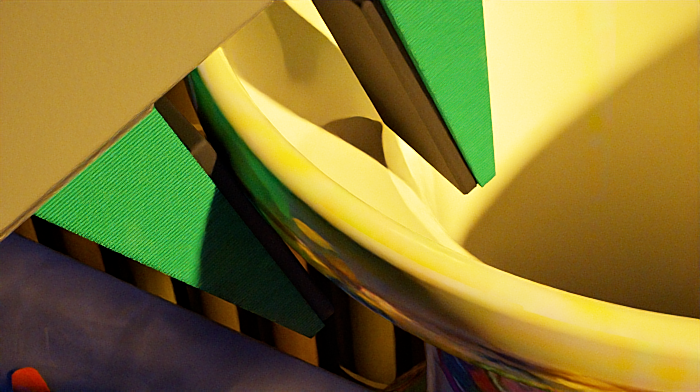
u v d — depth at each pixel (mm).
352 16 136
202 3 90
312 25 166
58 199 121
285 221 127
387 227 118
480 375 168
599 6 198
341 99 160
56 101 88
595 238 228
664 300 240
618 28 201
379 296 122
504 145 204
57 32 85
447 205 192
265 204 129
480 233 208
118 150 121
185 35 91
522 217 216
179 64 92
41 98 87
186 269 135
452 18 137
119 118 91
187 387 554
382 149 159
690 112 209
